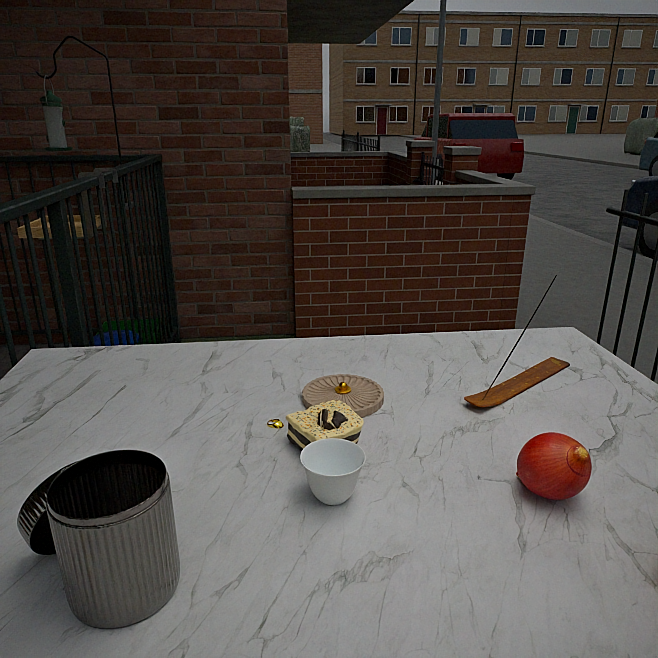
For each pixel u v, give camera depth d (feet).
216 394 2.725
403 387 2.789
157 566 1.480
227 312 11.266
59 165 9.971
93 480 1.620
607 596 1.570
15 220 10.227
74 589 1.436
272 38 9.591
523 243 11.018
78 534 1.355
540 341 3.356
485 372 2.950
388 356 3.152
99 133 9.846
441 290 11.196
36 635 1.457
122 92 9.649
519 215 10.805
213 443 2.315
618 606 1.538
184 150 10.096
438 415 2.526
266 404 2.628
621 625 1.480
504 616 1.508
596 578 1.631
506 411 2.559
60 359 3.127
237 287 11.102
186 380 2.872
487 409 2.577
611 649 1.414
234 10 9.389
